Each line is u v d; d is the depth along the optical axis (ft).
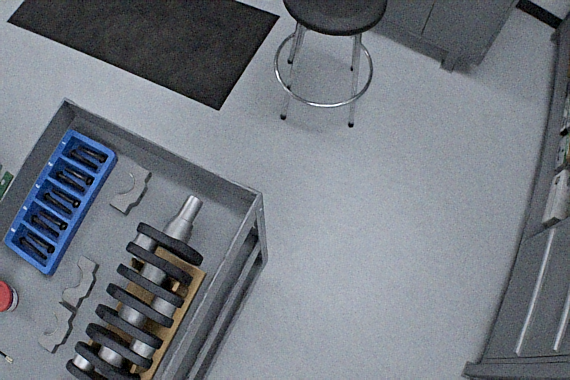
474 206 6.098
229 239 3.261
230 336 5.431
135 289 3.053
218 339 4.931
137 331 2.578
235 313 4.770
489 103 6.690
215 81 6.601
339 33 4.471
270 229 5.914
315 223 5.958
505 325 4.815
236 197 3.369
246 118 6.447
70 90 6.562
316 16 4.460
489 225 6.008
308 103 5.721
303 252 5.824
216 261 3.203
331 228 5.941
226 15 7.044
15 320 2.967
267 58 6.810
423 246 5.888
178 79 6.602
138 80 6.633
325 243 5.871
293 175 6.175
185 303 3.036
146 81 6.629
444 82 6.780
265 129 6.396
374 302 5.625
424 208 6.068
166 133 6.337
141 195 3.303
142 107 6.473
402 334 5.488
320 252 5.830
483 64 6.949
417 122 6.514
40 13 7.092
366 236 5.917
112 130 3.441
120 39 6.858
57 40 6.896
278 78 5.833
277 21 7.069
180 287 2.829
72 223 3.152
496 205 6.112
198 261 2.811
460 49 6.297
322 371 5.313
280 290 5.650
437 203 6.098
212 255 3.217
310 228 5.934
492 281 5.736
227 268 3.109
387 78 6.756
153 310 2.632
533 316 4.226
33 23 7.011
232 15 7.046
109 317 2.527
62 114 3.375
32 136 6.278
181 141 6.301
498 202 6.129
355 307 5.599
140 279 2.655
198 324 2.973
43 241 3.176
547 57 7.109
